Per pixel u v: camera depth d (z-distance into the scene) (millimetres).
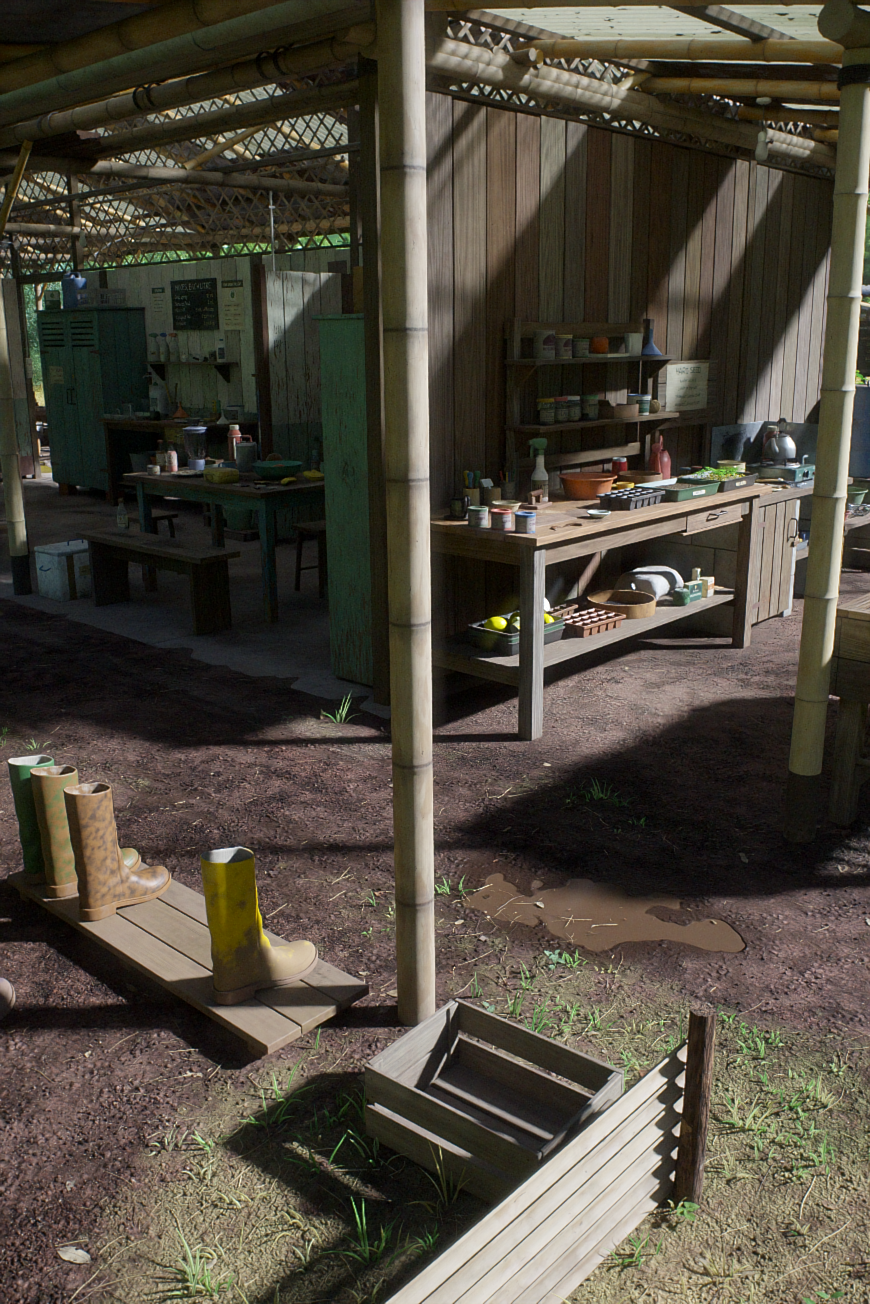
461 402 4841
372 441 4557
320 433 8541
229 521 8796
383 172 2113
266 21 3840
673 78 5247
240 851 2596
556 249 5131
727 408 6566
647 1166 1988
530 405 5195
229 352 9773
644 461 5885
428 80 4399
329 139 10430
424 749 2430
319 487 6240
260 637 5939
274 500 6101
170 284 10147
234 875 2511
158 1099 2358
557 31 4721
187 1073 2442
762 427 6821
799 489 6054
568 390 5390
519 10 4310
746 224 6363
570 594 5711
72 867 3098
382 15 2033
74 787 2932
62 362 10714
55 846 3051
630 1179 1954
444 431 4794
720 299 6289
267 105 5401
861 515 7034
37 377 32063
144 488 6821
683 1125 2017
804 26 3943
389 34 2033
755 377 6753
